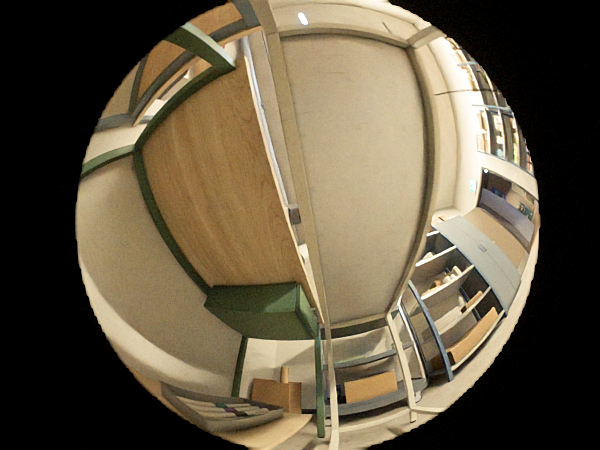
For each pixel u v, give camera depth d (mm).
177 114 231
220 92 229
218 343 536
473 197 1746
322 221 352
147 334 155
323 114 234
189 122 257
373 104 215
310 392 650
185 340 338
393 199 323
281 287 545
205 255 502
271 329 549
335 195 320
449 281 842
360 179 301
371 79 182
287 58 160
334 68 176
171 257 466
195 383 191
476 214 1553
